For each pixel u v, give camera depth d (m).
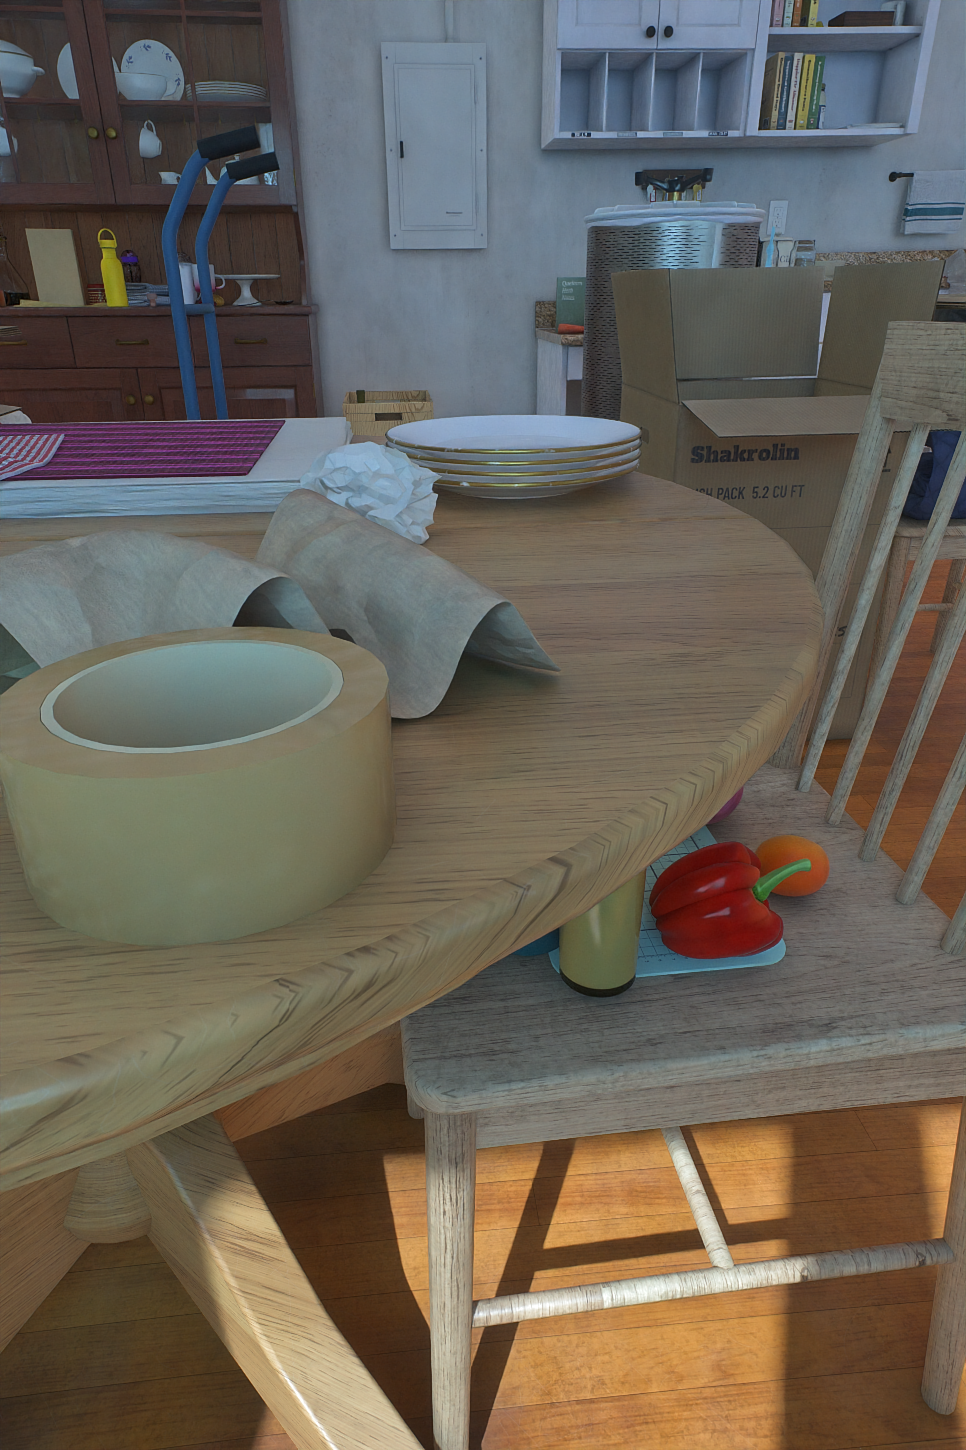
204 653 0.298
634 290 1.872
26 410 3.359
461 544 0.605
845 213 3.733
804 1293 0.934
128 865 0.226
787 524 1.836
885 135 3.388
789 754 0.960
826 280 3.238
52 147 3.388
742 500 1.808
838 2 3.432
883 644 2.032
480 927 0.250
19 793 0.231
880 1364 0.875
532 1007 0.650
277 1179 1.057
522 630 0.366
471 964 0.252
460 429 0.833
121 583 0.346
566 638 0.439
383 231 3.607
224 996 0.218
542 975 0.680
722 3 3.144
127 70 3.300
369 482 0.577
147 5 3.070
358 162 3.505
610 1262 0.964
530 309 3.771
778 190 3.676
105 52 3.025
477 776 0.315
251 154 3.449
